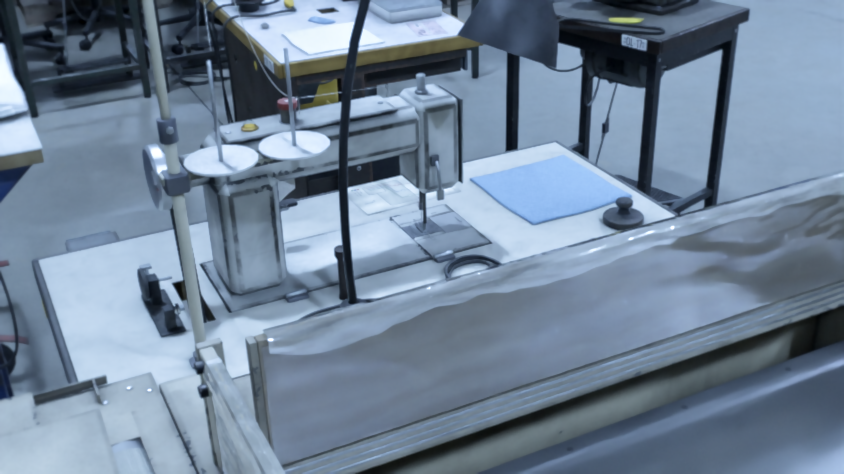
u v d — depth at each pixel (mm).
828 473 1175
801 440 1228
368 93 4040
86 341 1550
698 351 1317
